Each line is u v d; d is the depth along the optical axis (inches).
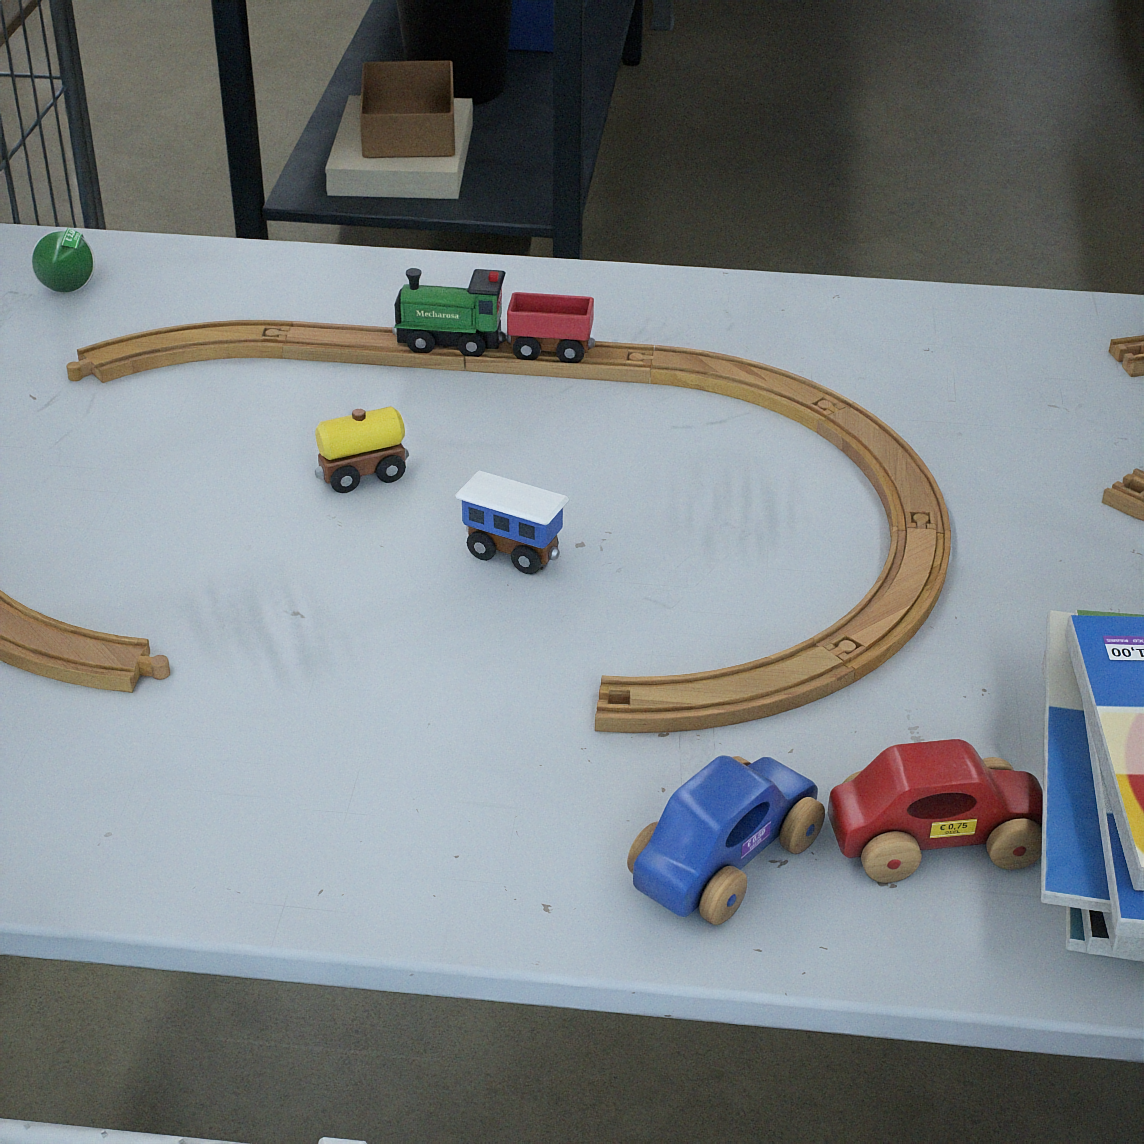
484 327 59.74
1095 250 129.06
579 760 46.61
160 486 55.48
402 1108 74.01
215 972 42.34
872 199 134.64
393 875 43.57
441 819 44.99
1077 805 42.85
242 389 59.61
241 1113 73.76
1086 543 53.75
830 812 44.13
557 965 41.54
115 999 78.07
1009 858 43.54
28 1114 73.63
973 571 52.69
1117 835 41.41
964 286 65.16
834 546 53.52
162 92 147.61
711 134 142.69
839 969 41.53
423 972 41.58
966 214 132.99
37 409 58.61
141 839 44.38
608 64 132.89
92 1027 76.94
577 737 47.26
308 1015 77.52
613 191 135.22
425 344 60.35
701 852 41.68
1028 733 47.53
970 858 44.16
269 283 64.86
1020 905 43.04
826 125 144.11
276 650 49.75
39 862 43.78
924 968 41.57
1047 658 46.91
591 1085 74.95
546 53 134.28
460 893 43.16
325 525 54.06
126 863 43.78
